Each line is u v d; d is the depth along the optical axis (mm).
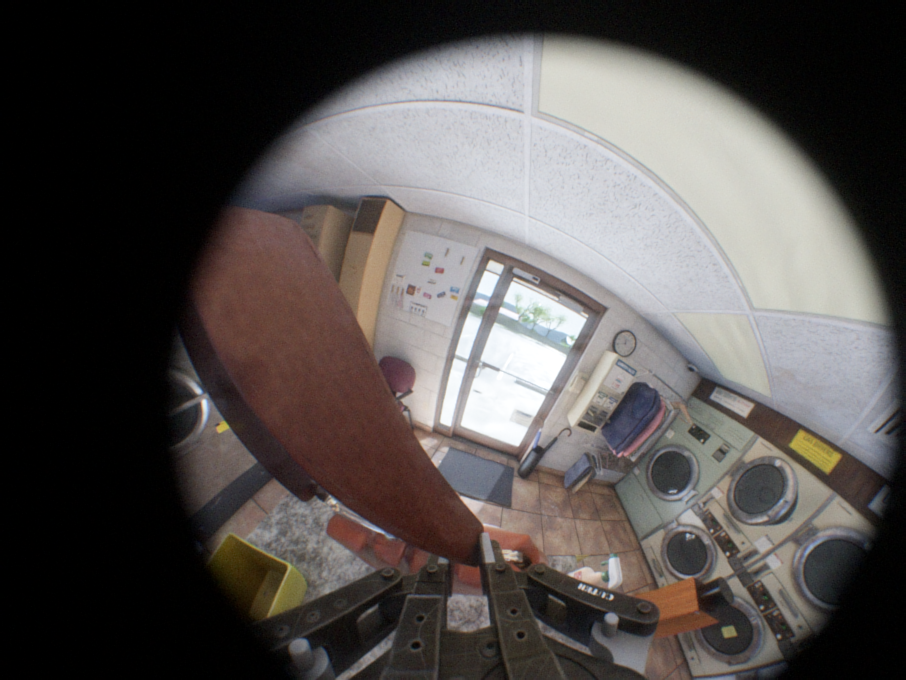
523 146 233
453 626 198
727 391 1242
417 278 1063
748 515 563
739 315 458
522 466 1861
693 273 477
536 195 484
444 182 453
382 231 700
